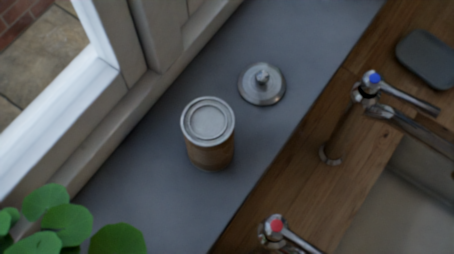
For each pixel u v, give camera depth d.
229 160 0.603
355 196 0.787
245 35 0.692
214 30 0.688
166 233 0.575
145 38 0.551
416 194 1.045
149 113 0.640
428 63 0.886
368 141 0.827
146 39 0.552
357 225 1.016
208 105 0.542
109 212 0.585
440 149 0.593
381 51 0.903
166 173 0.606
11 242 0.420
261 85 0.658
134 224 0.579
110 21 0.488
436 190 1.028
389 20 0.932
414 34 0.903
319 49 0.683
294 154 0.817
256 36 0.692
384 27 0.926
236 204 0.590
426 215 1.026
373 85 0.572
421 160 0.972
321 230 0.764
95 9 0.457
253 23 0.701
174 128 0.631
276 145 0.622
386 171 1.066
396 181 1.057
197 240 0.571
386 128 0.838
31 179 0.526
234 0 0.690
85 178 0.593
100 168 0.608
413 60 0.888
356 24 0.701
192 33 0.649
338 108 0.853
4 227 0.421
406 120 0.601
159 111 0.641
